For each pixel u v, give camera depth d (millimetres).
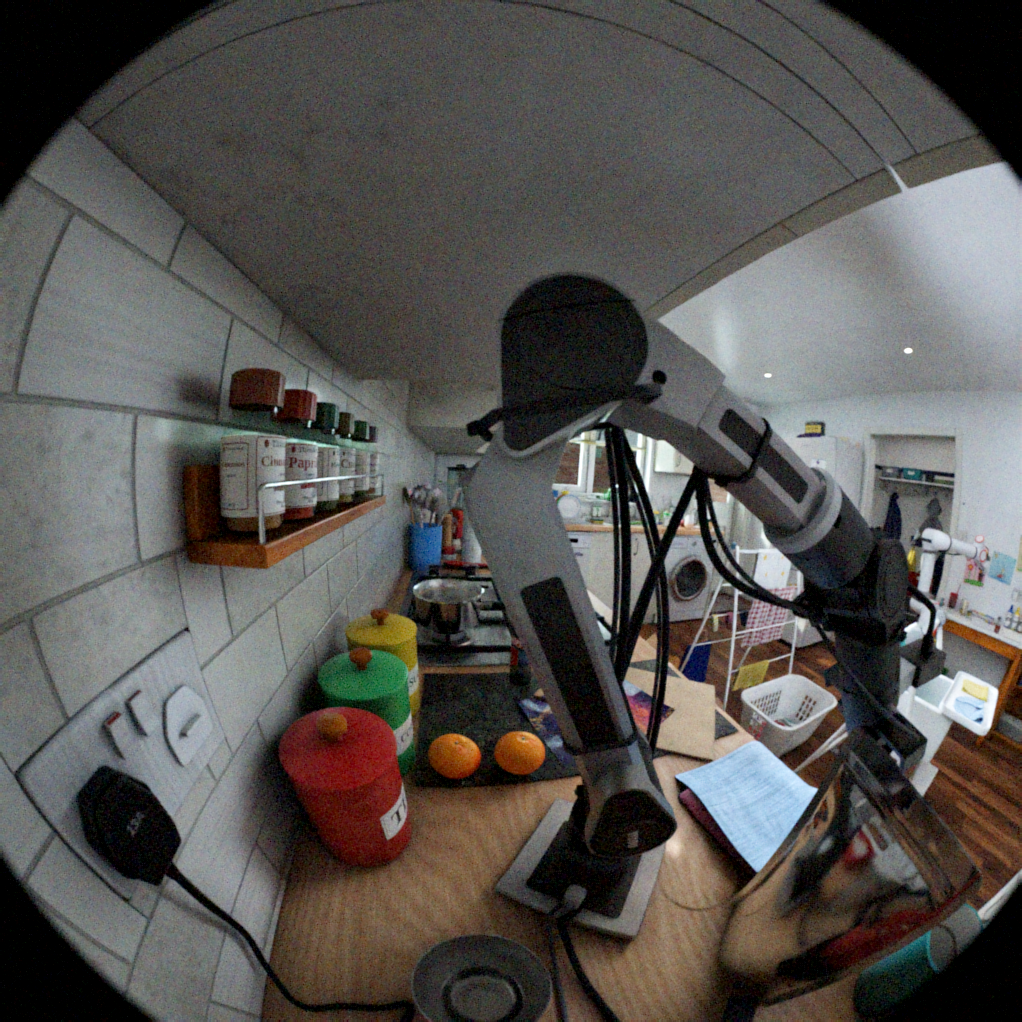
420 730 421
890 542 138
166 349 102
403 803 239
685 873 202
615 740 167
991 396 688
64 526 54
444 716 459
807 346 1640
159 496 118
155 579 115
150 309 80
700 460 168
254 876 119
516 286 215
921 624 1064
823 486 142
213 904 59
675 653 2409
